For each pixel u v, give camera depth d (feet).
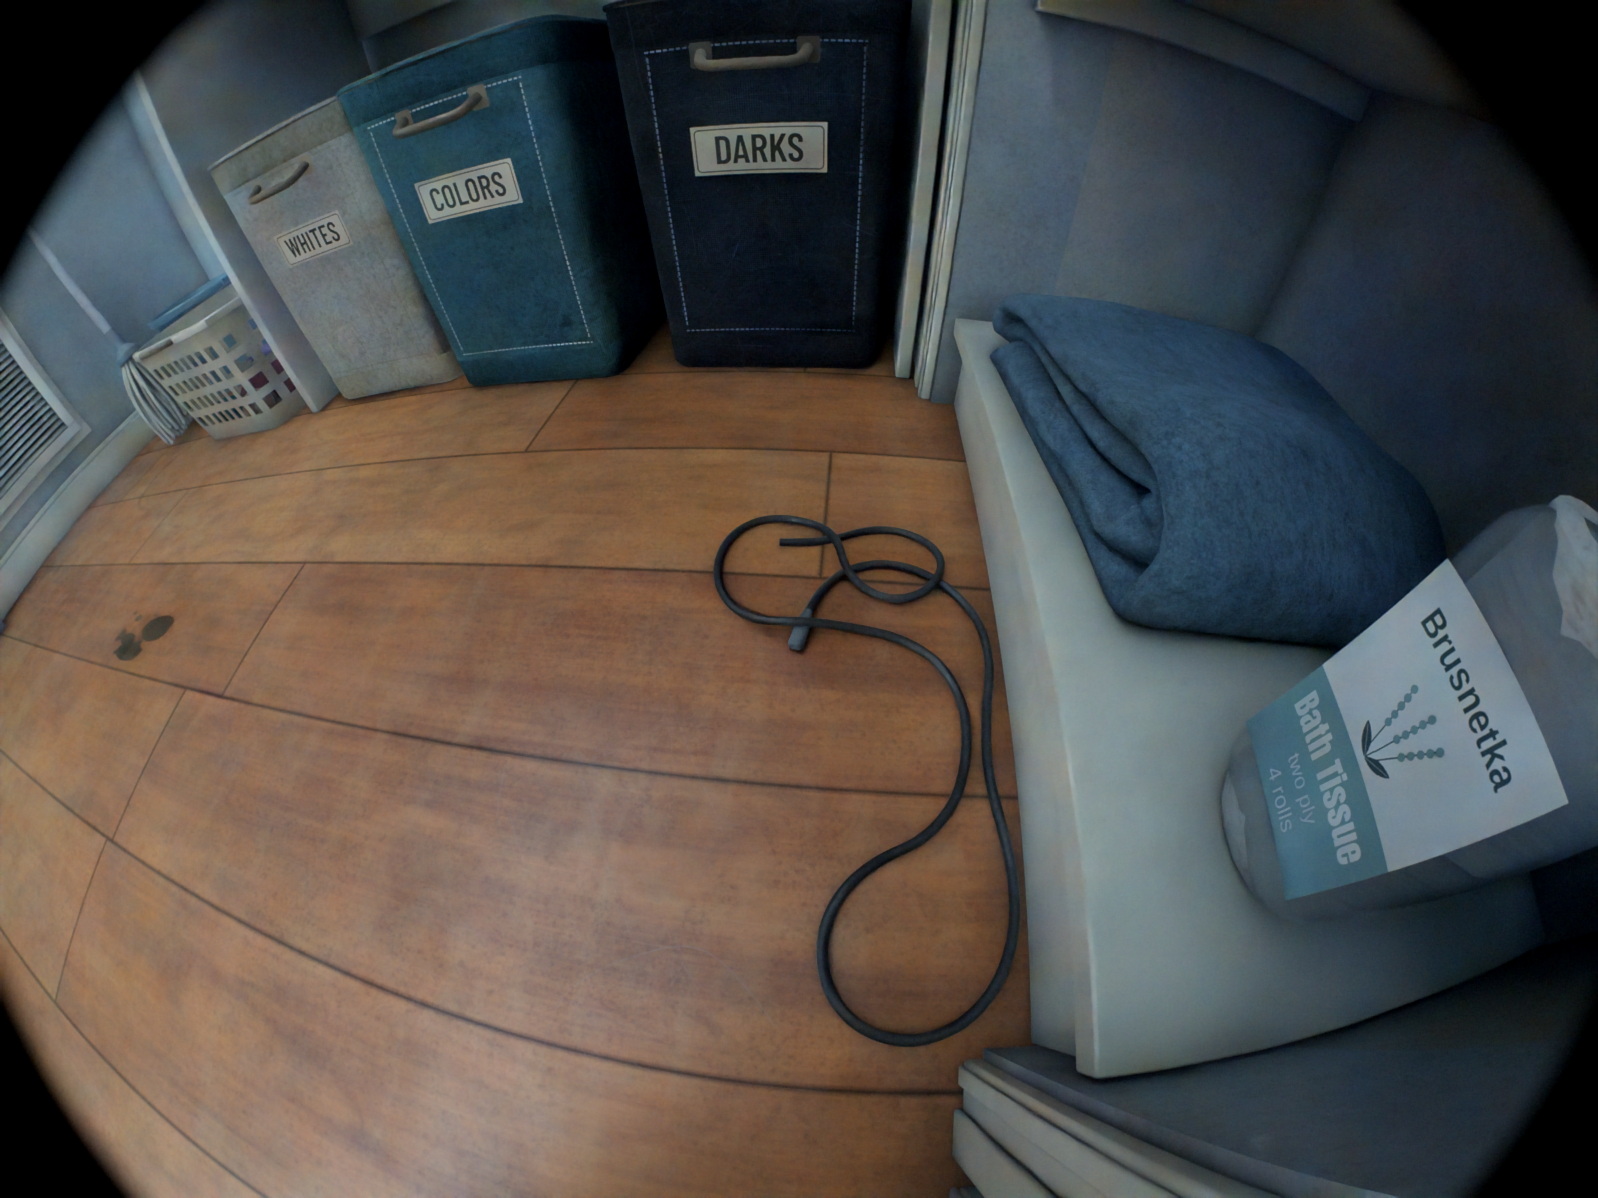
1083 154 1.197
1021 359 1.331
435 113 1.210
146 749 1.147
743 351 2.185
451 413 2.185
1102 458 1.025
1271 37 0.696
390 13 1.527
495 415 2.134
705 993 0.916
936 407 2.059
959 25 1.012
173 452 2.439
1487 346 0.646
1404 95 0.577
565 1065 0.819
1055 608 0.959
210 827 1.027
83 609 1.562
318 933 0.914
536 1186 0.672
